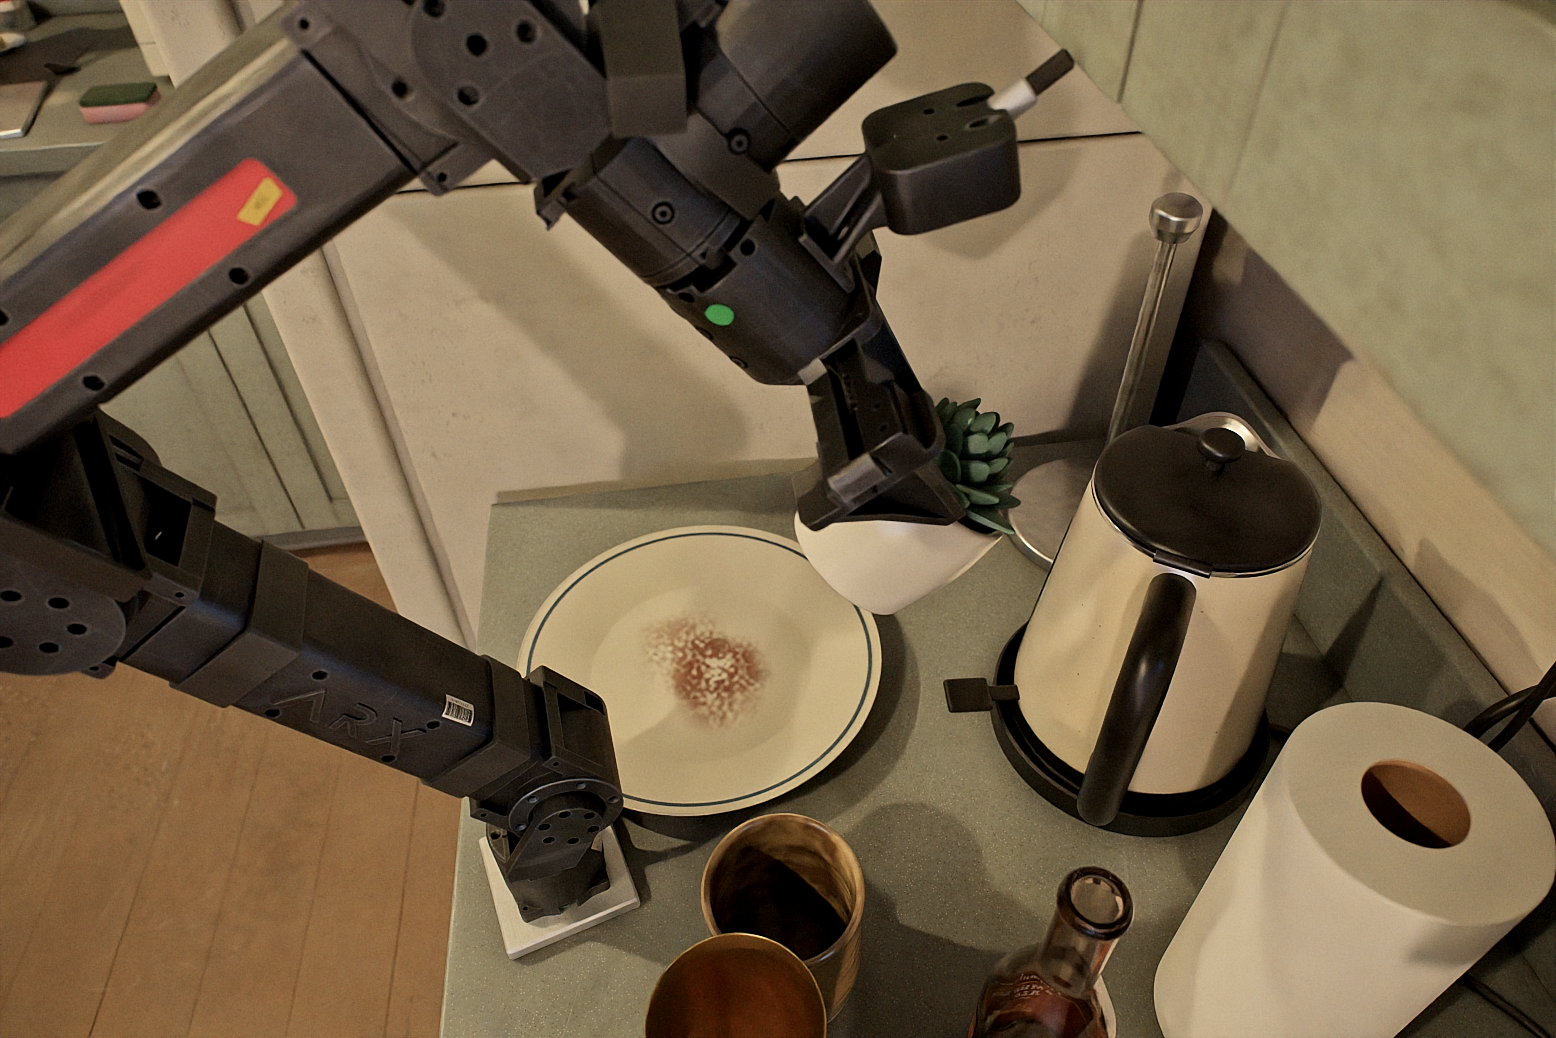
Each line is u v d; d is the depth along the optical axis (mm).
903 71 691
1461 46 179
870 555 443
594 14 320
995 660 745
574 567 821
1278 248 239
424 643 479
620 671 737
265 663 405
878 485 355
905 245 783
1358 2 204
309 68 272
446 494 890
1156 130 290
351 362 789
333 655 425
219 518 1982
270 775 1746
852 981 545
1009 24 679
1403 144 196
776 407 874
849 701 698
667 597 788
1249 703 590
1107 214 789
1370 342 211
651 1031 424
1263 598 530
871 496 345
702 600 785
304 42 266
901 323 832
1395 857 390
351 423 825
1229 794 639
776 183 326
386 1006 1464
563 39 273
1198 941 502
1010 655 723
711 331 365
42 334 301
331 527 2036
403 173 297
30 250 286
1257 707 602
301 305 748
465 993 581
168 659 397
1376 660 680
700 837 648
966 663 743
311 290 741
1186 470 555
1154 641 494
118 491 356
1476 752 422
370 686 438
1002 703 692
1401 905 376
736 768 671
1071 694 614
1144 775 616
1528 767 563
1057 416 926
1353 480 718
